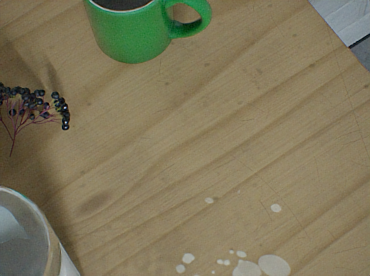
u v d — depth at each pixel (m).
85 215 0.772
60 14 0.851
